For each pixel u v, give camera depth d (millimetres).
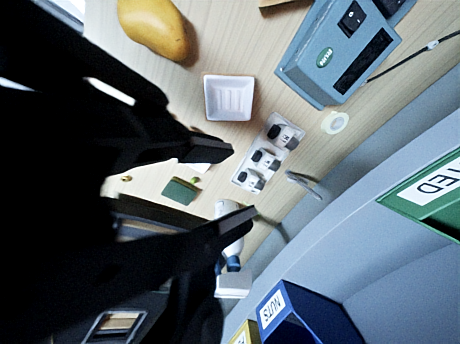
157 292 614
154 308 654
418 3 364
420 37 387
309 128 439
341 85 327
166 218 459
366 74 326
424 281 310
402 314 315
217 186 492
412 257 318
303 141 455
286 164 484
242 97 361
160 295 629
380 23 297
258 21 332
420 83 427
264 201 544
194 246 54
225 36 334
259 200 539
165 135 65
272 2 297
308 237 299
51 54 56
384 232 287
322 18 293
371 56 314
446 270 300
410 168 234
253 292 366
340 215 270
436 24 382
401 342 310
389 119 457
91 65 58
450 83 424
